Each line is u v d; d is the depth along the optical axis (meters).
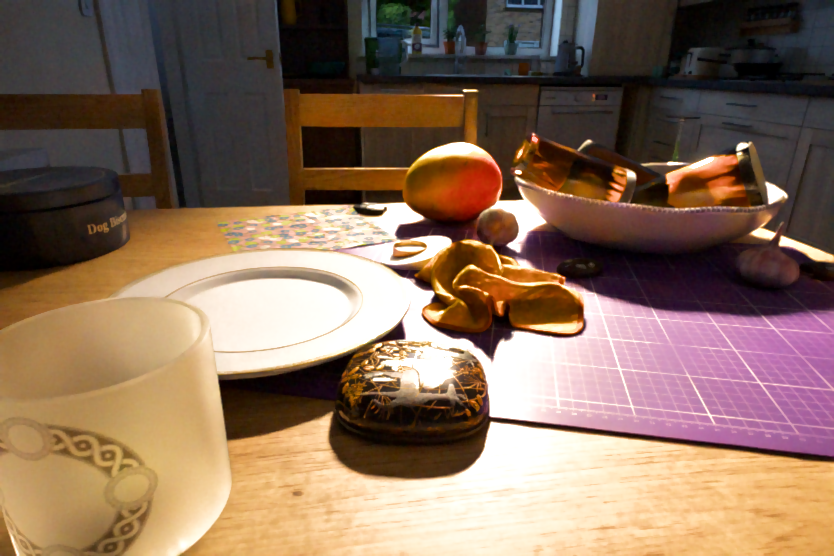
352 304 0.496
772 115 2.688
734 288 0.568
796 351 0.442
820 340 0.461
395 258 0.620
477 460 0.319
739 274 0.575
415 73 4.029
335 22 3.805
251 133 3.398
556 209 0.653
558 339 0.457
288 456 0.320
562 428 0.348
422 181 0.745
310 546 0.260
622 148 4.009
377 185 1.192
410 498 0.290
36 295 0.536
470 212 0.763
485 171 0.747
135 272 0.598
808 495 0.295
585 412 0.360
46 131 1.690
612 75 3.883
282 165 3.450
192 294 0.513
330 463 0.315
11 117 1.028
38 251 0.596
